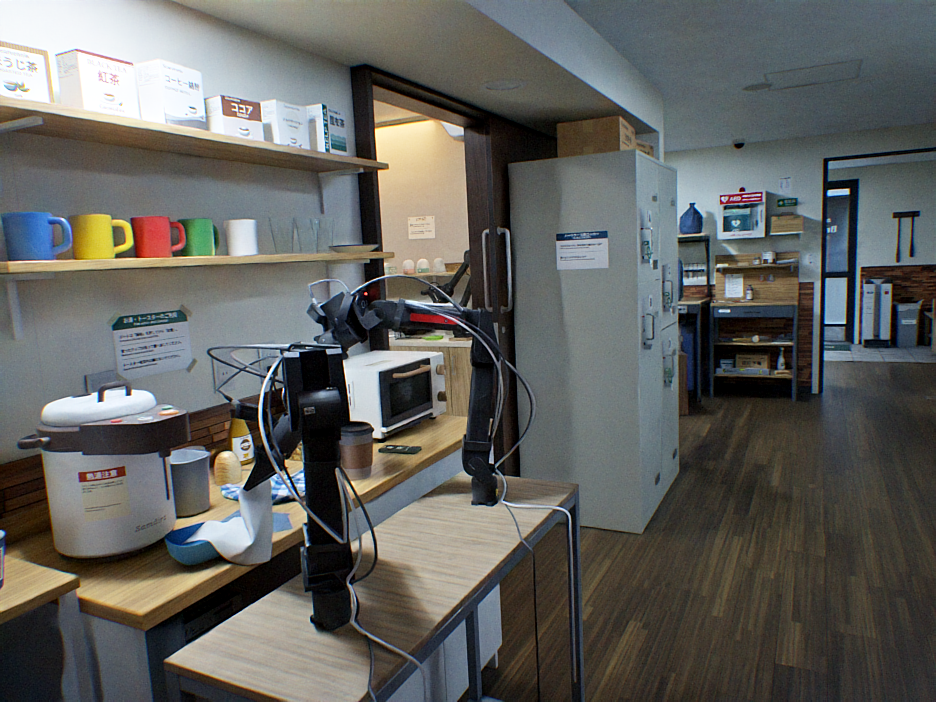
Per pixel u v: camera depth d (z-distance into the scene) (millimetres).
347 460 1610
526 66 2435
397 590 1202
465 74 2501
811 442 4662
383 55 2221
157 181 1661
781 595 2663
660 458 3657
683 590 2740
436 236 4697
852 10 2709
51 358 1439
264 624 1110
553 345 3352
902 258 8529
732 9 2629
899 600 2583
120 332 1577
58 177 1445
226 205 1855
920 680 2113
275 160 1893
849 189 8776
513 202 3337
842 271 8954
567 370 3338
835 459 4277
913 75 3861
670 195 3763
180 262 1484
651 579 2844
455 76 2521
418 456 1793
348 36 2018
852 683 2115
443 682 1914
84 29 1489
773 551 3046
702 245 6403
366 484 1588
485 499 1582
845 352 8266
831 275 9008
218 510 1465
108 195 1547
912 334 8369
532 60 2363
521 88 2753
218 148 1662
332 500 1058
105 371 1544
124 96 1429
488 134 3196
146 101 1526
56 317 1447
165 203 1682
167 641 1472
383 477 1633
